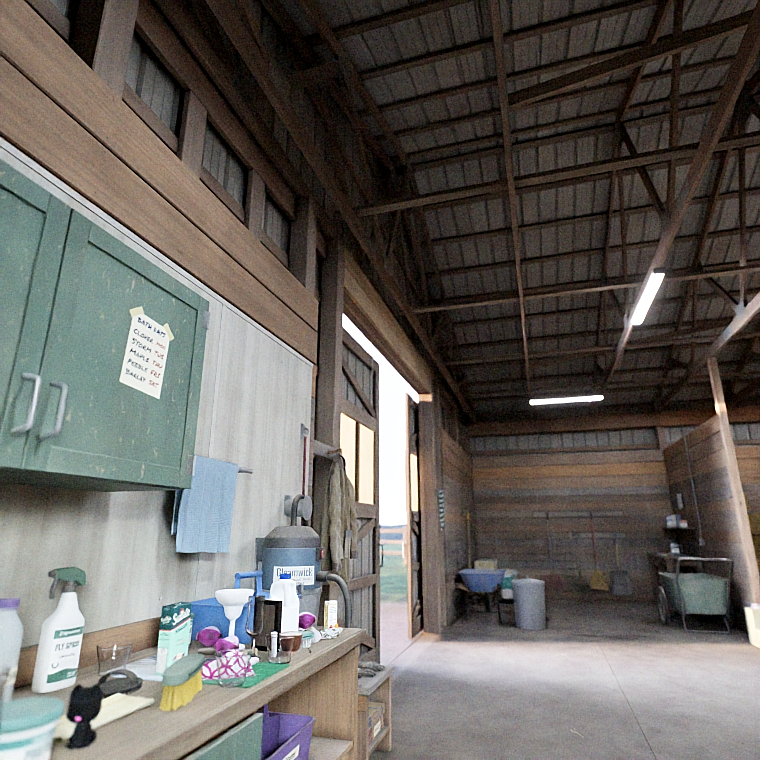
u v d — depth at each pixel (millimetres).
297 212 3620
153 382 1435
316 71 3491
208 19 2646
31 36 1532
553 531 10235
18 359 1054
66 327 1171
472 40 4235
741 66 2660
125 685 1258
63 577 1342
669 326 8573
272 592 1844
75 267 1209
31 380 1078
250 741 1252
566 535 10145
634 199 6715
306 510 2765
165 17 2508
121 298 1347
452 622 7323
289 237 3665
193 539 1867
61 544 1474
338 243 4131
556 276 7963
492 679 4587
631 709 3823
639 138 6046
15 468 1030
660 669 4908
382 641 6164
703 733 3362
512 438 11172
